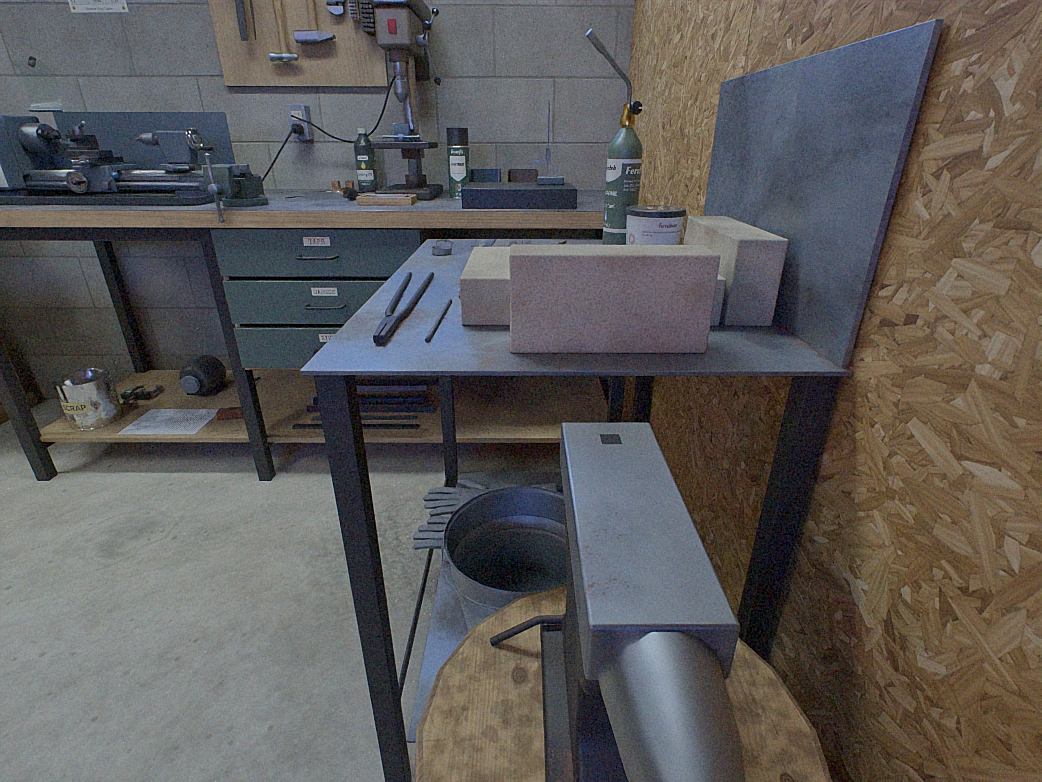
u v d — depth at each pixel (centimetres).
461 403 196.3
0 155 145.6
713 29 101.4
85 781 94.1
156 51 179.2
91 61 180.3
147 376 217.8
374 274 146.6
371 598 72.5
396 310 78.0
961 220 44.0
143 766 96.4
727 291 70.7
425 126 188.8
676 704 26.1
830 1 62.8
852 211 56.6
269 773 95.4
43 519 158.8
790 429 63.0
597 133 189.9
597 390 206.9
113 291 207.0
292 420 184.0
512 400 198.8
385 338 64.7
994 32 40.9
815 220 63.7
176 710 105.9
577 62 180.9
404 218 139.3
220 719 104.3
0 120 146.5
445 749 43.6
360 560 69.7
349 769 96.1
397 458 189.9
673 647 29.0
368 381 212.7
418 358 60.9
